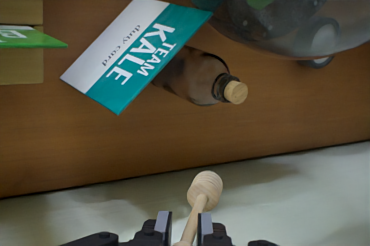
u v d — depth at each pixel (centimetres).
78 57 35.4
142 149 42.4
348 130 58.2
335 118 55.8
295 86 49.6
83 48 35.4
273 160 51.8
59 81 35.5
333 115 55.3
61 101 36.2
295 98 50.5
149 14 33.0
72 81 33.8
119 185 42.1
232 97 32.0
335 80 52.7
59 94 35.9
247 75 45.4
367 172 51.3
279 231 37.3
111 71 31.5
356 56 52.9
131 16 34.4
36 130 36.2
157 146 43.2
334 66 51.6
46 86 35.1
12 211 36.0
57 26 33.6
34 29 27.1
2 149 35.4
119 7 35.5
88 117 38.1
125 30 33.7
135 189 41.7
